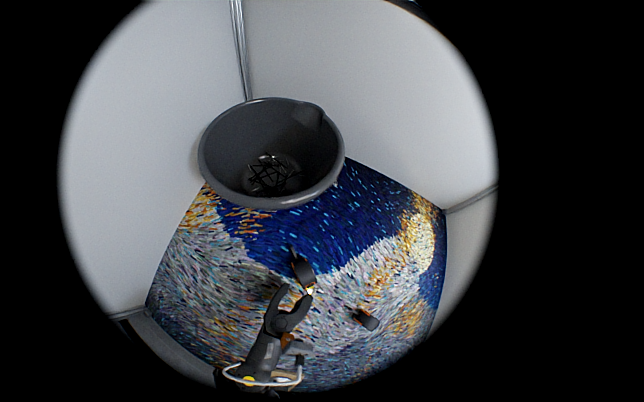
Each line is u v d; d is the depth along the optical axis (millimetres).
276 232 379
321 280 296
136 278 168
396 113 264
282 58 298
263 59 319
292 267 297
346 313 222
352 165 512
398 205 408
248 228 383
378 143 391
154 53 101
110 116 85
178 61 163
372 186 458
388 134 337
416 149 297
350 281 284
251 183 460
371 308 213
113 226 125
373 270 291
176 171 313
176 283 258
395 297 210
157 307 178
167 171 280
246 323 217
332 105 374
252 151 471
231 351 141
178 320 175
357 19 114
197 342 137
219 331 186
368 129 373
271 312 164
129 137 144
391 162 416
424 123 215
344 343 149
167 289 236
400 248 313
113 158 118
